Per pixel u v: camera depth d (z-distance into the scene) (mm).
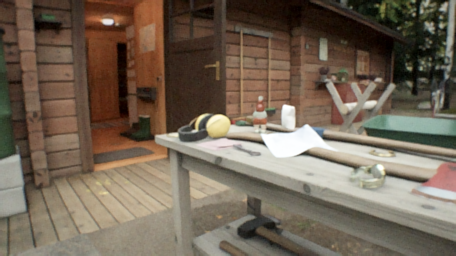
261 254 1033
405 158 697
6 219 1619
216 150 808
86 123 2546
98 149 3584
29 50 1990
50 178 2383
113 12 5035
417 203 425
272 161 695
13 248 1320
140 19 4507
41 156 2138
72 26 2346
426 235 435
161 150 3553
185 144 895
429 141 1442
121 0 4321
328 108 5678
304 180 555
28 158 2242
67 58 2371
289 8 4447
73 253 1301
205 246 1089
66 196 2020
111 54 6682
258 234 1142
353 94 5696
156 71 4229
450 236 363
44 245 1360
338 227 566
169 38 2915
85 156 2572
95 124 5874
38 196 1995
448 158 685
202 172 930
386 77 7783
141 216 1746
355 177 563
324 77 5090
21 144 2194
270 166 653
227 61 3683
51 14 2228
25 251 1295
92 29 6373
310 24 4909
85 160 2576
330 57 5531
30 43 1986
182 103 2910
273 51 4291
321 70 5046
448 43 8755
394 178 548
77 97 2461
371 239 512
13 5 2038
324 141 928
